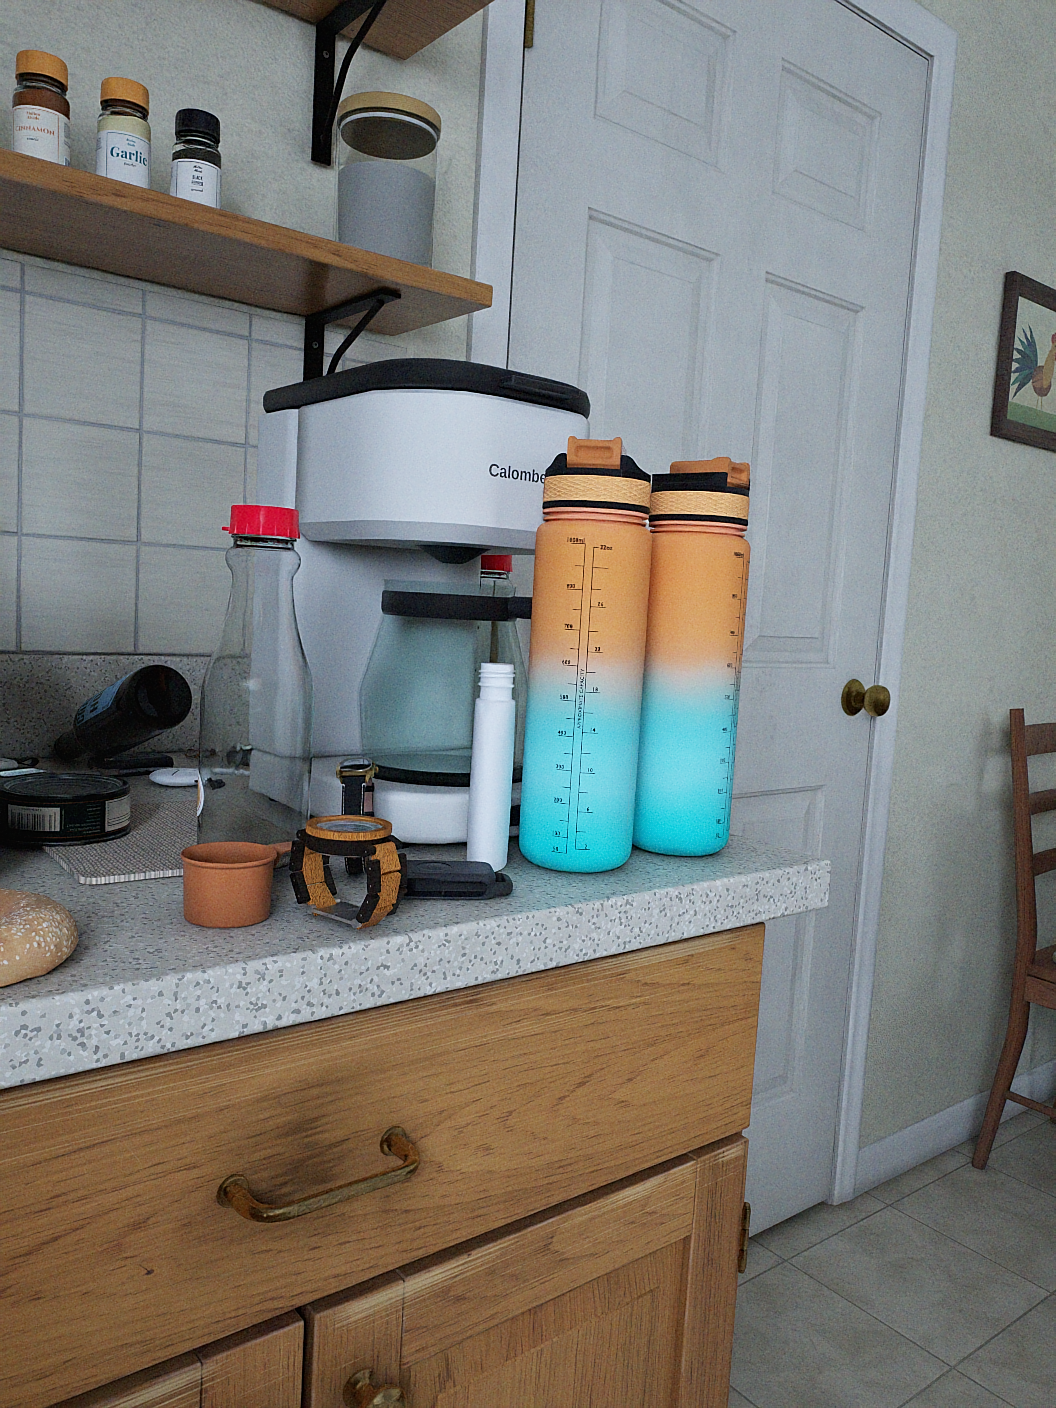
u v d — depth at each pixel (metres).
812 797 1.846
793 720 1.774
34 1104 0.487
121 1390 0.532
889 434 1.853
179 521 1.100
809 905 0.781
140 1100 0.518
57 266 1.011
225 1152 0.549
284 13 1.119
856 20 1.681
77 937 0.499
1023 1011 2.081
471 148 1.275
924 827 2.060
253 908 0.564
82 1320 0.512
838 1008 1.947
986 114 1.930
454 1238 0.650
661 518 0.760
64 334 1.014
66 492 1.030
